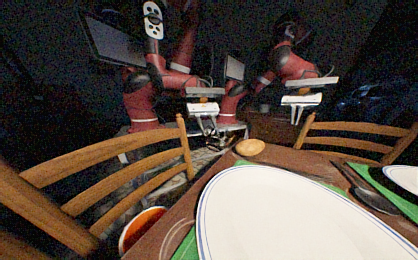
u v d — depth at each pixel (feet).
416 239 0.460
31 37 4.868
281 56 1.271
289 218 0.509
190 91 0.977
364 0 2.893
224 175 0.736
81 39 6.007
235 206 0.562
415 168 0.848
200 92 1.003
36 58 5.103
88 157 0.748
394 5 2.705
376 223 0.457
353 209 0.517
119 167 4.003
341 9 3.117
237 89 2.218
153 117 1.889
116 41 1.308
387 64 10.060
